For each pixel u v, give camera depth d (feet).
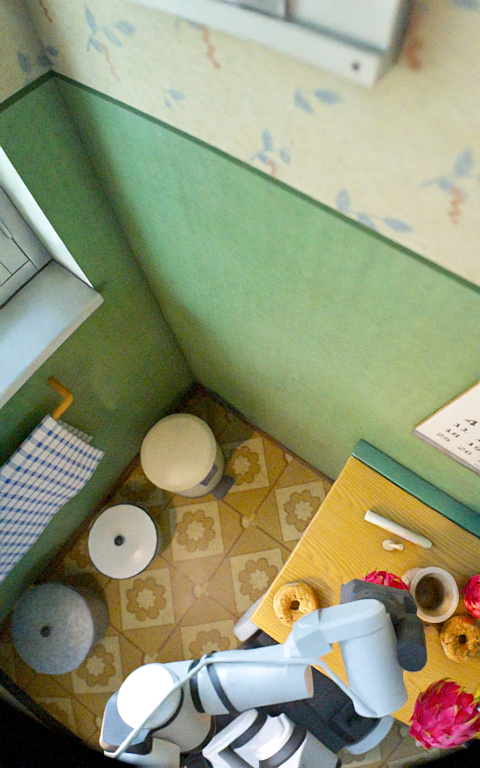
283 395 3.544
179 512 5.187
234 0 0.898
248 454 5.559
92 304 2.809
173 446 4.365
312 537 2.806
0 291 2.699
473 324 1.416
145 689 1.372
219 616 4.628
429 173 1.075
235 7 0.906
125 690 1.378
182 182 1.865
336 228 1.470
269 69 1.122
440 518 2.870
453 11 0.750
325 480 5.383
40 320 2.723
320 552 2.760
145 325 3.759
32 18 1.559
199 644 4.472
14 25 1.521
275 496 5.312
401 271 1.436
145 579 4.794
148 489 5.309
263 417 4.760
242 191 1.641
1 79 1.606
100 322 3.151
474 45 0.776
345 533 2.821
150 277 3.263
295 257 1.775
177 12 1.007
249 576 4.853
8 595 4.039
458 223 1.139
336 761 2.470
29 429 3.036
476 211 1.074
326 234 1.529
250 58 1.129
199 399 5.904
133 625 4.538
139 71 1.447
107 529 4.347
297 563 2.725
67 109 1.969
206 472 4.331
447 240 1.209
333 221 1.451
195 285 2.784
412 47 0.854
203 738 1.410
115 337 3.438
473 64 0.805
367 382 2.306
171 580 4.802
